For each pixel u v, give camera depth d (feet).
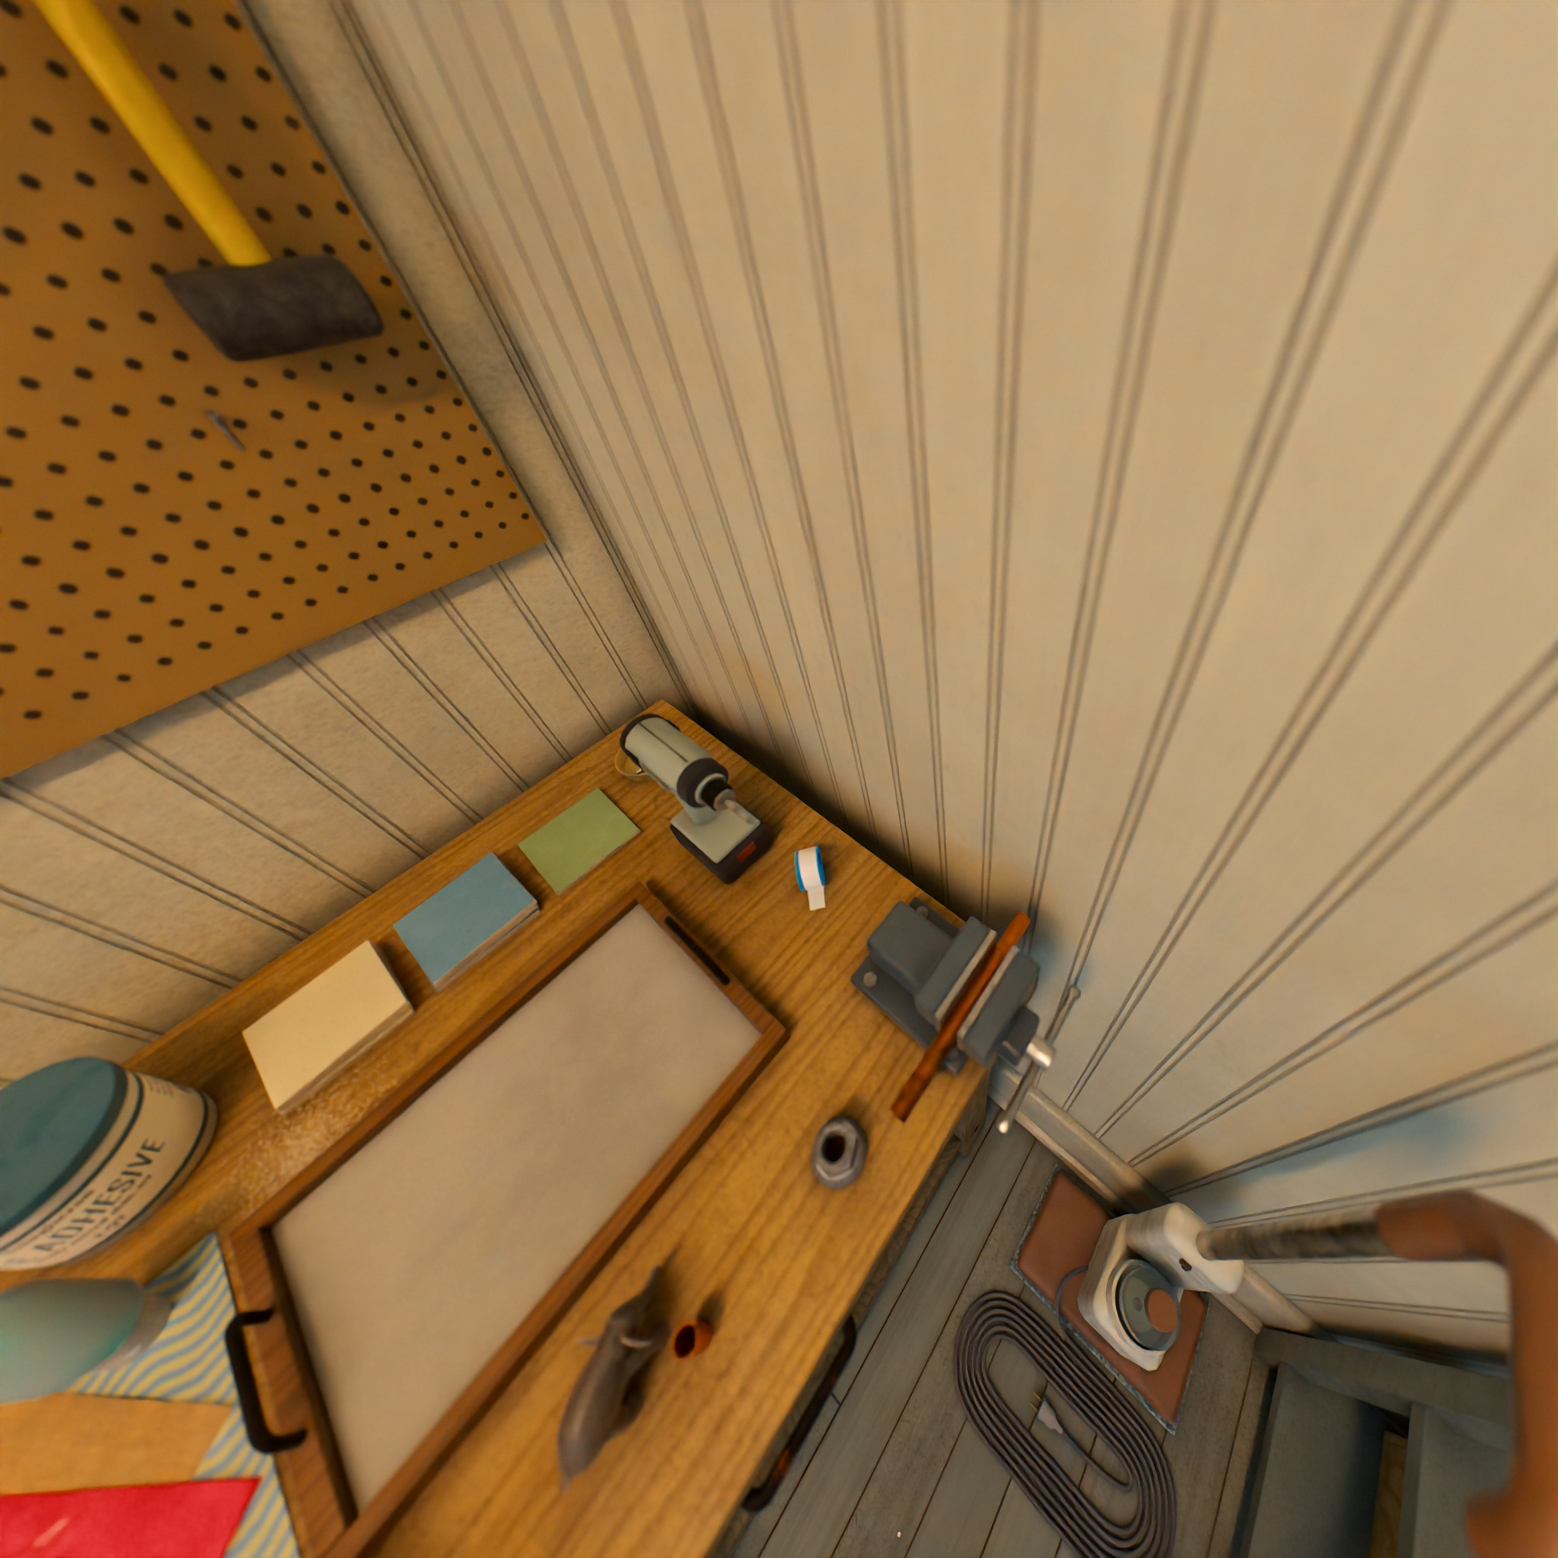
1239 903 1.355
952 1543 2.746
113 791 1.668
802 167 0.960
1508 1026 1.081
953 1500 2.832
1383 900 1.092
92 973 1.780
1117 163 0.700
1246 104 0.606
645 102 1.082
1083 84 0.678
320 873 2.158
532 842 2.370
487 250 1.768
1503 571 0.697
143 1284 1.486
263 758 1.901
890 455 1.217
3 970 1.635
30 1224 1.374
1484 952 1.021
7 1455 1.289
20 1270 1.511
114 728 1.579
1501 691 0.772
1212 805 1.225
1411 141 0.553
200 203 1.273
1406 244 0.593
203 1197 1.607
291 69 1.433
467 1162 1.615
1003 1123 1.553
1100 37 0.645
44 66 1.165
